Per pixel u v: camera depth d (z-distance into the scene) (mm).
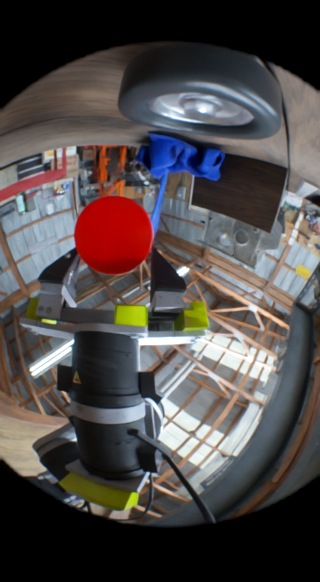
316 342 2739
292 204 2250
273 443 204
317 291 522
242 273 4534
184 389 2978
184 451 1620
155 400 133
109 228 119
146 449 56
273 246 306
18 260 2546
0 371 1258
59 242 3410
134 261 140
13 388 1332
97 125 88
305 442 622
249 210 251
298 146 62
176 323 132
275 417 285
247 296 4801
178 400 2743
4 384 1136
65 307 105
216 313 4920
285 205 2561
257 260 353
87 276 4468
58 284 99
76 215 3418
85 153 2253
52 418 355
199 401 2636
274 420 277
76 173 1494
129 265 141
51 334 100
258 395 2042
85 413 55
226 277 5082
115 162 2842
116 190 3701
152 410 101
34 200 2252
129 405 69
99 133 117
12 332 2507
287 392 350
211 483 139
